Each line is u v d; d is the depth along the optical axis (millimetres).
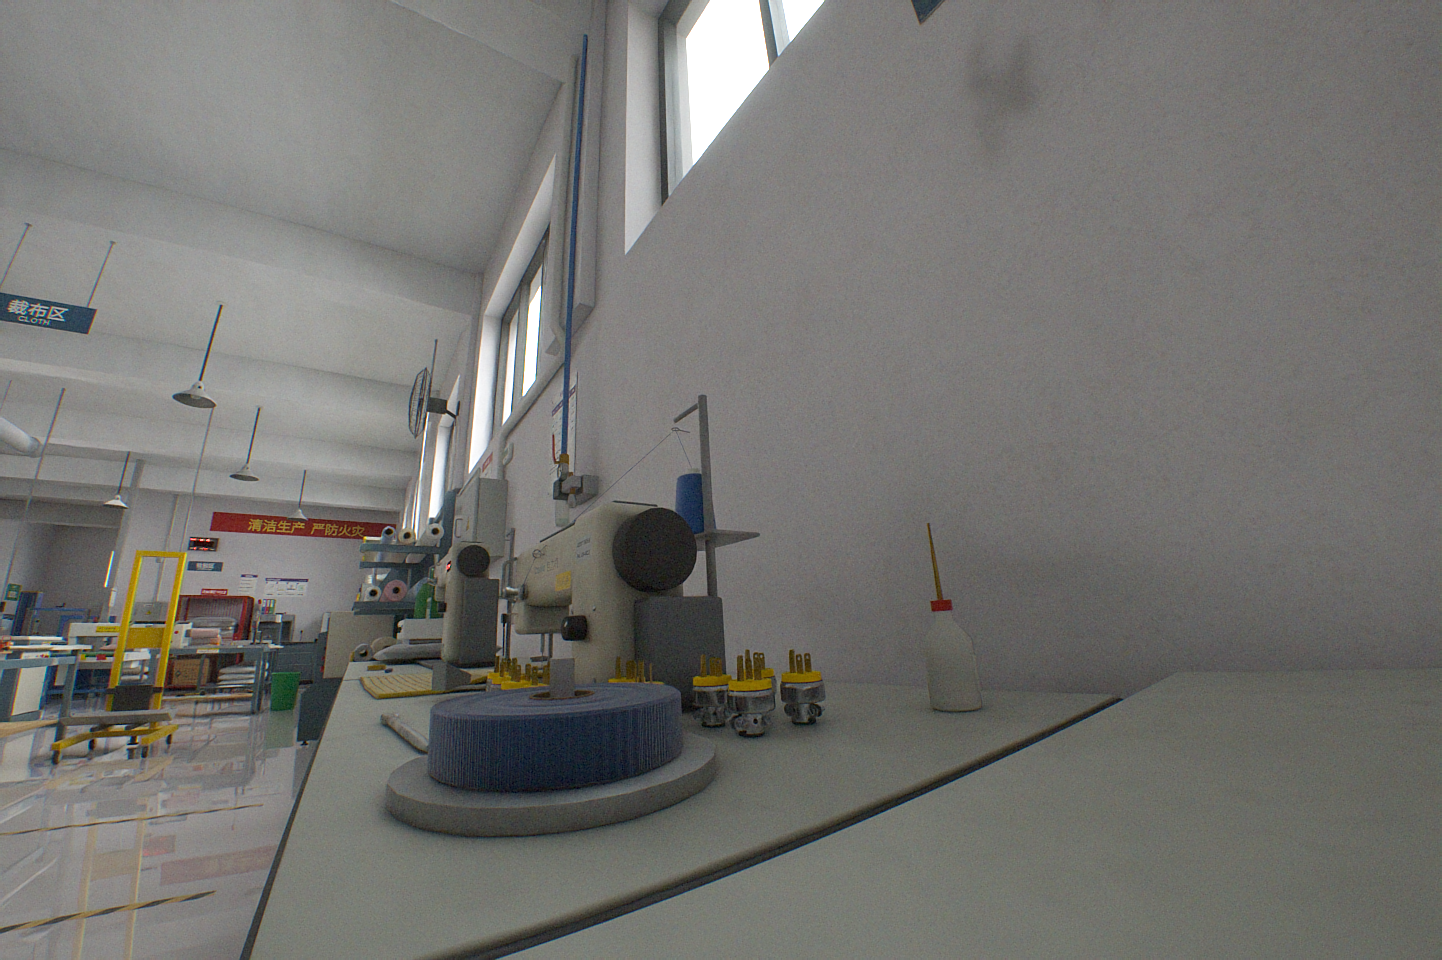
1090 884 108
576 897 157
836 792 247
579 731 243
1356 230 345
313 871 173
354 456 8166
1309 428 365
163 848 1882
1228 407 411
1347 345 349
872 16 822
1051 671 509
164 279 4108
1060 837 133
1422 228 314
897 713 439
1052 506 528
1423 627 302
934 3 710
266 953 123
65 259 3699
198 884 1604
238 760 3443
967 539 603
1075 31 540
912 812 163
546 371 2099
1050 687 507
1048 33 567
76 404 6066
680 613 534
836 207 851
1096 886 107
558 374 2096
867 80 818
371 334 5265
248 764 3334
